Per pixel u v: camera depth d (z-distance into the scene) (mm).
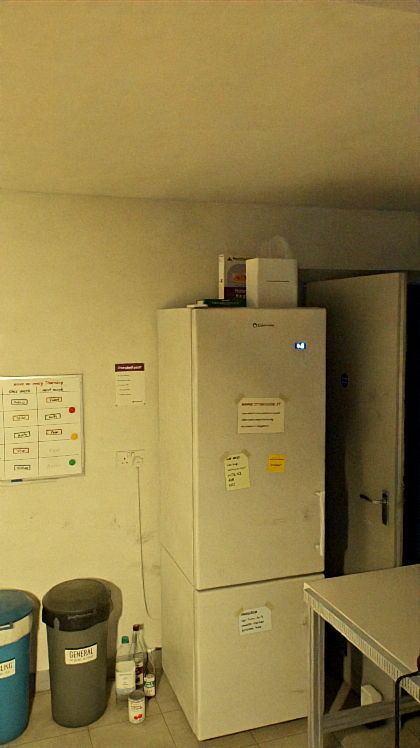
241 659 2729
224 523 2653
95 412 3126
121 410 3167
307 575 2814
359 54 1434
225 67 1497
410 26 1303
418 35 1344
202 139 2095
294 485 2743
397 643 2046
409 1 1104
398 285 2649
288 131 2014
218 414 2605
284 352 2677
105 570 3208
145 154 2283
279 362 2673
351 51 1417
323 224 3436
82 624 2794
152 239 3146
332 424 3203
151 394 3209
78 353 3077
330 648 3315
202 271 3242
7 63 1472
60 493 3105
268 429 2679
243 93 1670
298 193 3031
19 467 3013
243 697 2746
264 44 1375
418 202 3318
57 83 1594
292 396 2705
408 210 3567
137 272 3136
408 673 1884
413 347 4077
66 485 3111
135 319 3152
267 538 2722
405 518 4229
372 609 2278
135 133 2023
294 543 2766
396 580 2524
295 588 2785
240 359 2616
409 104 1776
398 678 1864
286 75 1550
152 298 3170
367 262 3541
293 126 1962
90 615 2756
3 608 2746
